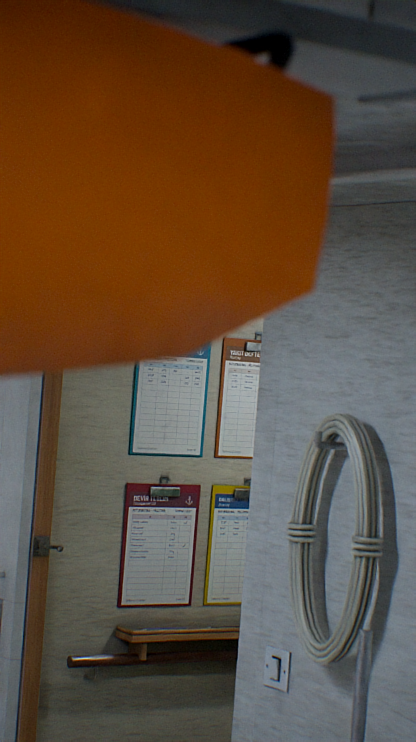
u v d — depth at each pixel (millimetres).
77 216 940
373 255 3071
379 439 3025
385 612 2982
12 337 963
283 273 1170
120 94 954
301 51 1308
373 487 2958
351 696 3046
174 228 1015
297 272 1196
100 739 4326
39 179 908
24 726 4109
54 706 4245
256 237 1106
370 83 1428
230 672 4547
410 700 2912
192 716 4484
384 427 3015
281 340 3292
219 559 4504
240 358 4512
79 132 929
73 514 4251
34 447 4084
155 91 980
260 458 3327
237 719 3338
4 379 4186
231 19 1230
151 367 4355
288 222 1156
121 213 971
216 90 1040
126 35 980
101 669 4318
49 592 4222
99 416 4280
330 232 3182
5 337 958
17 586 4075
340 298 3144
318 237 1219
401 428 2976
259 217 1106
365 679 2811
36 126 898
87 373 4255
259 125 1084
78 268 961
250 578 3330
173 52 1015
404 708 2923
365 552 2934
